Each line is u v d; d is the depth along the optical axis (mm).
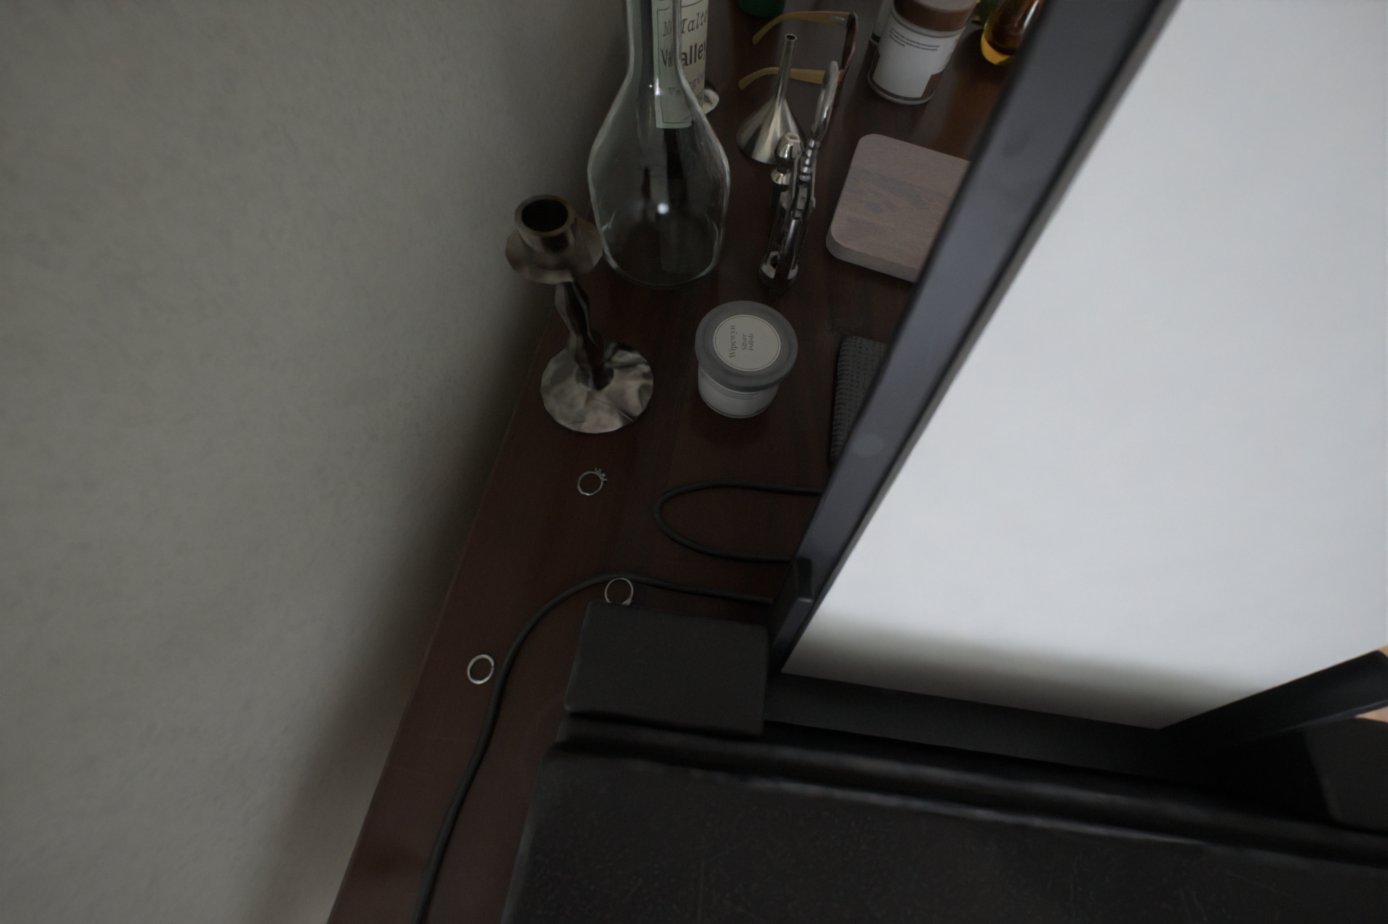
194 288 196
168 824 221
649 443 368
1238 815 188
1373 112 72
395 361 325
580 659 189
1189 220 84
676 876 150
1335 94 71
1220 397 109
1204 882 161
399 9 280
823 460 375
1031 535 149
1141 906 157
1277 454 118
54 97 149
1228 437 116
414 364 346
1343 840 186
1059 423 118
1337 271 88
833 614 196
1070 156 84
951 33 520
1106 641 190
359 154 268
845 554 171
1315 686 197
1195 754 237
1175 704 225
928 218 479
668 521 344
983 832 161
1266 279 90
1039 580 165
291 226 234
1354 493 124
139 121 171
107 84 161
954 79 619
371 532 328
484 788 271
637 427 373
